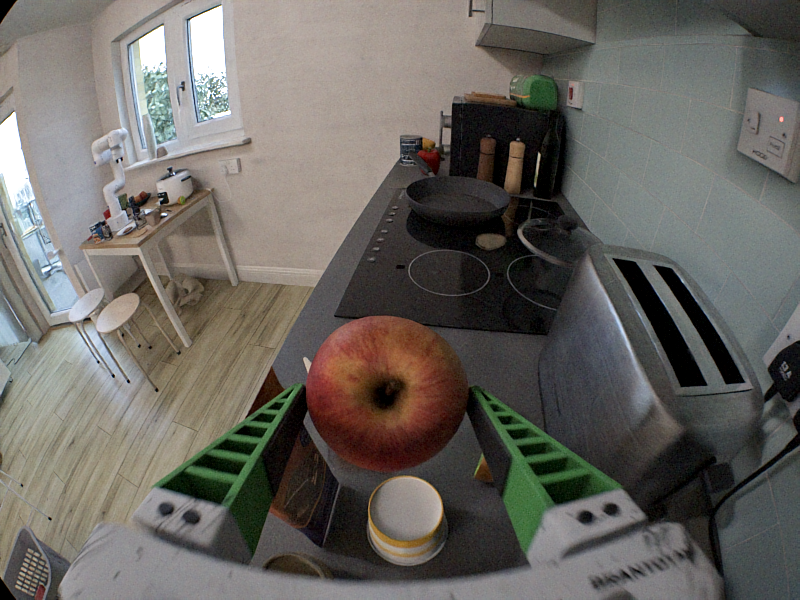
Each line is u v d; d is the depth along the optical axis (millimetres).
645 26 347
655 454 157
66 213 1276
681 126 342
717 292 299
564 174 965
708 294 318
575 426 259
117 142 1011
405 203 854
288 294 2031
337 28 1106
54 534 513
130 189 1746
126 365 1466
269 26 1087
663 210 432
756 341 217
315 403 113
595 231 734
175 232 1966
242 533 57
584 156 783
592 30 559
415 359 112
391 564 234
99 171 1507
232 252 2020
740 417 135
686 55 270
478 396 125
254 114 1407
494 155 905
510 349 454
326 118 1412
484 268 606
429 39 1118
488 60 1148
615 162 601
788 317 168
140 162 1590
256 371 1528
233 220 1854
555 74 954
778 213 177
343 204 1715
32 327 1396
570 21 559
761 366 203
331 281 583
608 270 275
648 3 305
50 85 747
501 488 87
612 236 639
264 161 1585
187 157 1580
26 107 625
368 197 1672
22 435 823
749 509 154
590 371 250
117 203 1273
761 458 167
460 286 561
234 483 63
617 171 596
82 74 984
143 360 1515
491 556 237
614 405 202
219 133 1563
